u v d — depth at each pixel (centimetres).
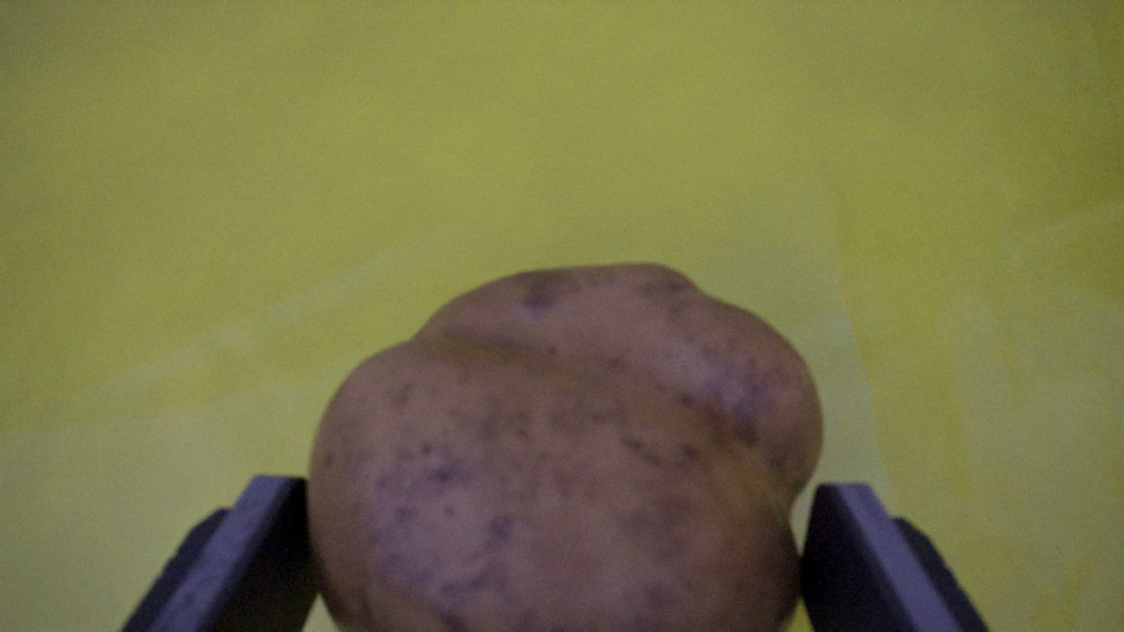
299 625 10.0
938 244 16.0
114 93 19.9
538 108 18.4
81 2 21.8
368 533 8.2
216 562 8.3
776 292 15.7
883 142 17.1
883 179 16.7
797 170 16.7
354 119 18.7
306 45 20.0
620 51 18.9
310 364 16.0
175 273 17.3
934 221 16.3
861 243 15.9
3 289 16.7
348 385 9.6
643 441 9.1
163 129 19.2
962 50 18.3
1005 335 15.1
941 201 16.5
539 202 17.2
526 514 8.2
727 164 17.2
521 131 18.1
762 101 17.6
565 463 8.6
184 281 17.1
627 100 18.3
